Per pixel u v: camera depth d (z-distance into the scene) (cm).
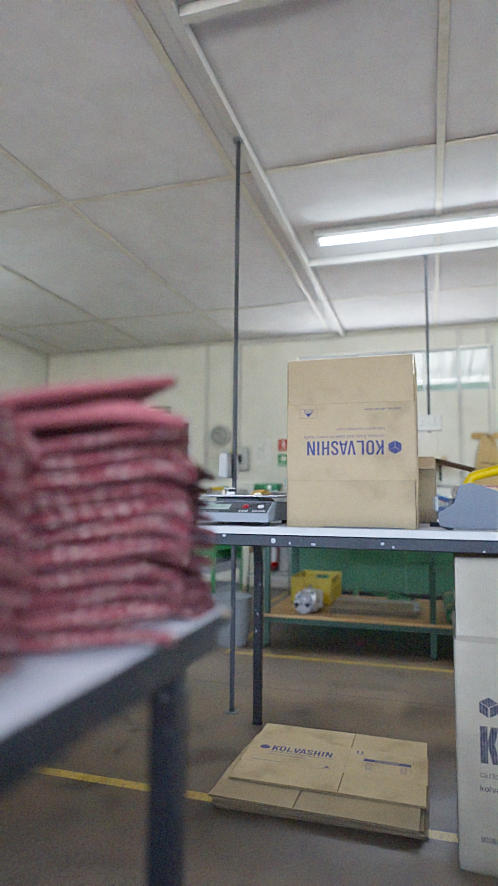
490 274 515.7
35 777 219.7
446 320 648.6
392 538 172.8
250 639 438.4
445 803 203.4
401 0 233.6
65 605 52.7
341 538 176.9
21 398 52.9
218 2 231.4
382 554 605.0
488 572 171.3
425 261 461.6
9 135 323.2
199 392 746.9
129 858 170.8
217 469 730.0
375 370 183.5
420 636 452.8
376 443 181.3
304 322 660.5
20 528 47.2
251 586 702.5
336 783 207.7
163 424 60.6
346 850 175.7
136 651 52.9
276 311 622.7
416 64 267.8
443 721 279.0
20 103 296.8
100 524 55.8
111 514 55.2
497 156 338.9
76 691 42.2
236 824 189.2
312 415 188.0
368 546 174.4
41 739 40.5
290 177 363.0
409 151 333.3
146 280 537.1
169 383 62.6
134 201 394.1
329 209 402.6
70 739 43.8
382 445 180.8
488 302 588.5
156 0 234.6
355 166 350.4
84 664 48.6
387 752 233.8
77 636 52.0
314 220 418.7
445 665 373.7
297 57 264.3
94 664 48.7
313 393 188.6
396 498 178.1
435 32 249.4
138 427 60.7
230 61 267.0
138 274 522.9
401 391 180.6
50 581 52.1
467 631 171.8
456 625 172.9
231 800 199.1
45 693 41.4
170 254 479.3
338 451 184.5
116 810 197.0
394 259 485.4
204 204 397.3
